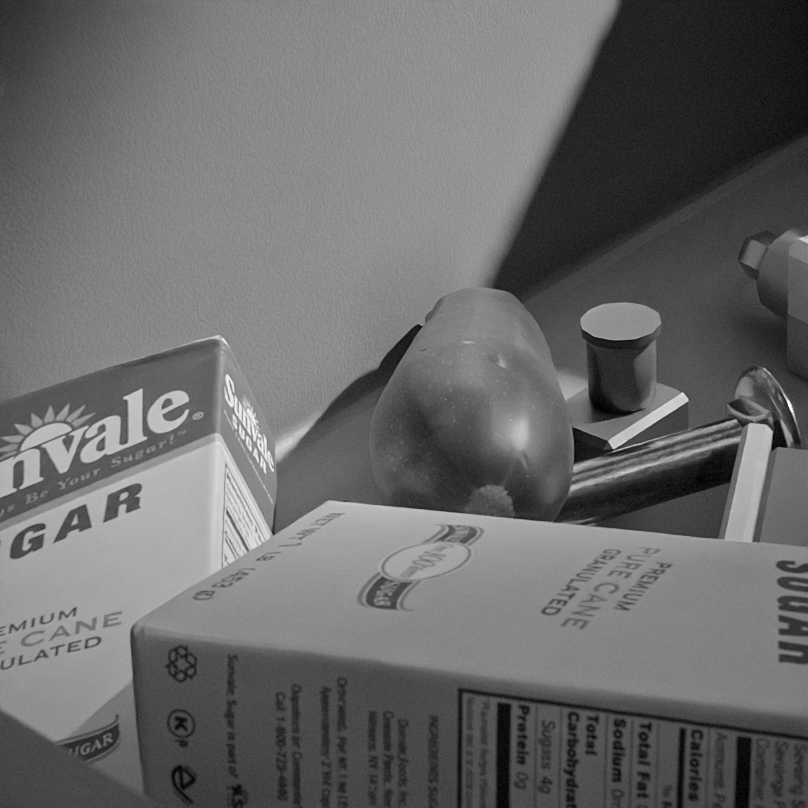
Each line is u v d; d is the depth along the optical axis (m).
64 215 0.577
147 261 0.603
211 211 0.617
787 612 0.383
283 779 0.380
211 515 0.487
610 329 0.614
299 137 0.635
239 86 0.611
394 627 0.380
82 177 0.578
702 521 0.615
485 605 0.387
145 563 0.480
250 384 0.648
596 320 0.619
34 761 0.199
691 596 0.390
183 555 0.479
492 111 0.697
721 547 0.424
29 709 0.452
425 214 0.686
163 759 0.387
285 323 0.652
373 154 0.661
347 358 0.677
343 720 0.374
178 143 0.600
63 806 0.193
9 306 0.571
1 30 0.545
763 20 0.799
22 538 0.501
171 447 0.512
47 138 0.566
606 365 0.615
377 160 0.663
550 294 0.740
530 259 0.733
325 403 0.675
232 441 0.520
